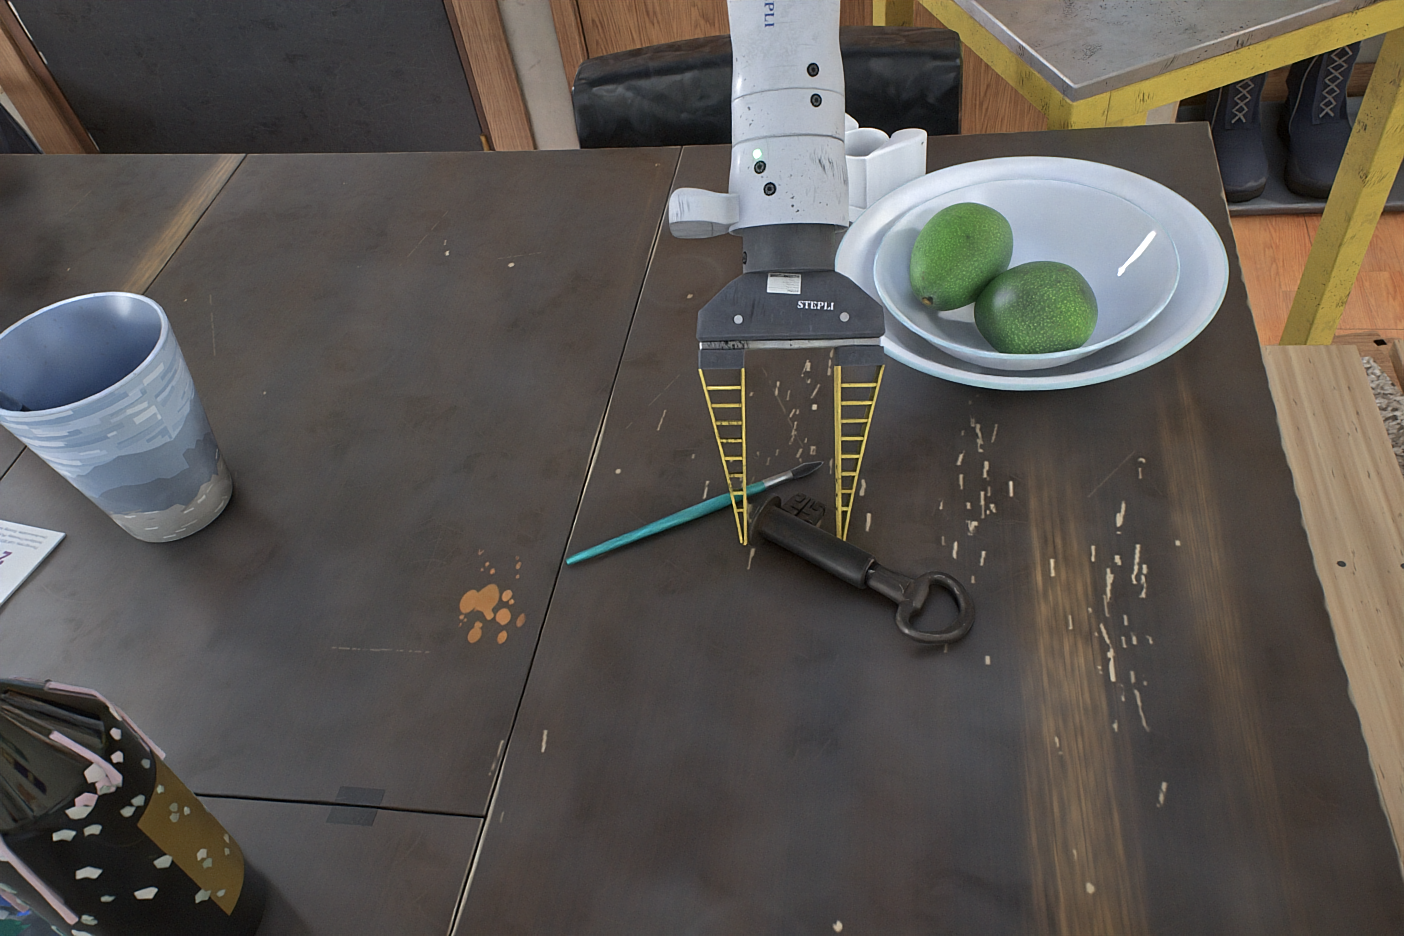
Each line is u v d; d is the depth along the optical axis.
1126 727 0.638
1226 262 0.790
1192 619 0.678
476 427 0.875
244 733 0.715
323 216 1.106
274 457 0.883
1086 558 0.717
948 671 0.675
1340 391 1.164
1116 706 0.647
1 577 0.833
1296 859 0.582
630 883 0.615
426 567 0.786
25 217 1.169
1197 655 0.662
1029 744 0.638
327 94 2.400
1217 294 0.770
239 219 1.121
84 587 0.818
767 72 0.690
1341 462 1.105
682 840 0.627
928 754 0.642
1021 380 0.741
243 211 1.130
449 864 0.638
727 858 0.617
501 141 2.377
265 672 0.745
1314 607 0.674
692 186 1.057
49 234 1.142
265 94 2.431
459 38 2.241
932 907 0.586
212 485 0.828
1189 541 0.715
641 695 0.692
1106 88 1.022
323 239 1.079
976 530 0.742
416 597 0.769
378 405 0.908
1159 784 0.615
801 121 0.689
